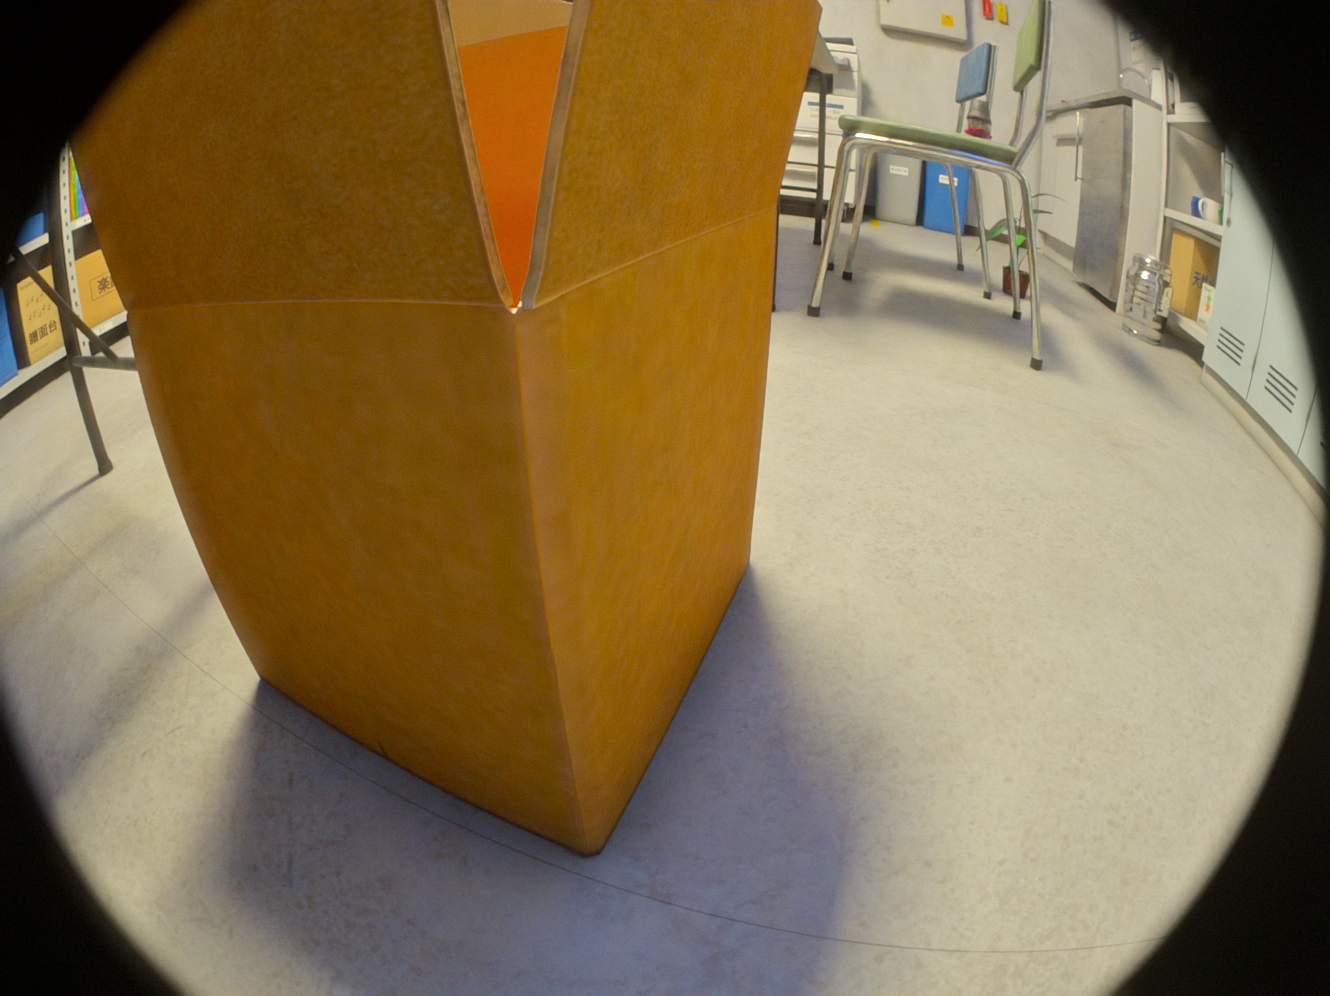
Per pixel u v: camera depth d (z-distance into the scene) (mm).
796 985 244
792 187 1957
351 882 288
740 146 258
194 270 197
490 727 274
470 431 183
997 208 2857
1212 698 354
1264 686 342
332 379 198
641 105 156
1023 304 1545
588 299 179
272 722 384
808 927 275
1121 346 1306
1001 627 471
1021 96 1042
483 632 234
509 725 265
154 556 543
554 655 224
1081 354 1175
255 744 364
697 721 410
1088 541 569
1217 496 650
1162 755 324
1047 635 457
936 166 2705
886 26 2443
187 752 344
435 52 105
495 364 167
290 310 190
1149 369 1162
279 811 321
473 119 444
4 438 911
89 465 740
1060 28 2011
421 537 219
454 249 147
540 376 171
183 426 272
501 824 338
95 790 284
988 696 409
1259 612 430
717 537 406
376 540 233
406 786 355
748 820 342
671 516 301
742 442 416
